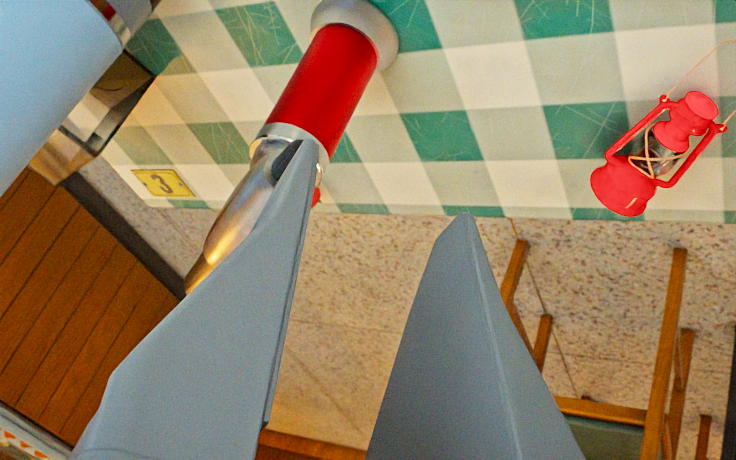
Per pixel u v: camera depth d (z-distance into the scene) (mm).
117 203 2413
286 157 298
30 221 2124
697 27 330
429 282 162
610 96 380
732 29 324
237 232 325
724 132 373
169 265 2686
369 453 160
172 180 609
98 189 2377
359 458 3784
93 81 389
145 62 492
